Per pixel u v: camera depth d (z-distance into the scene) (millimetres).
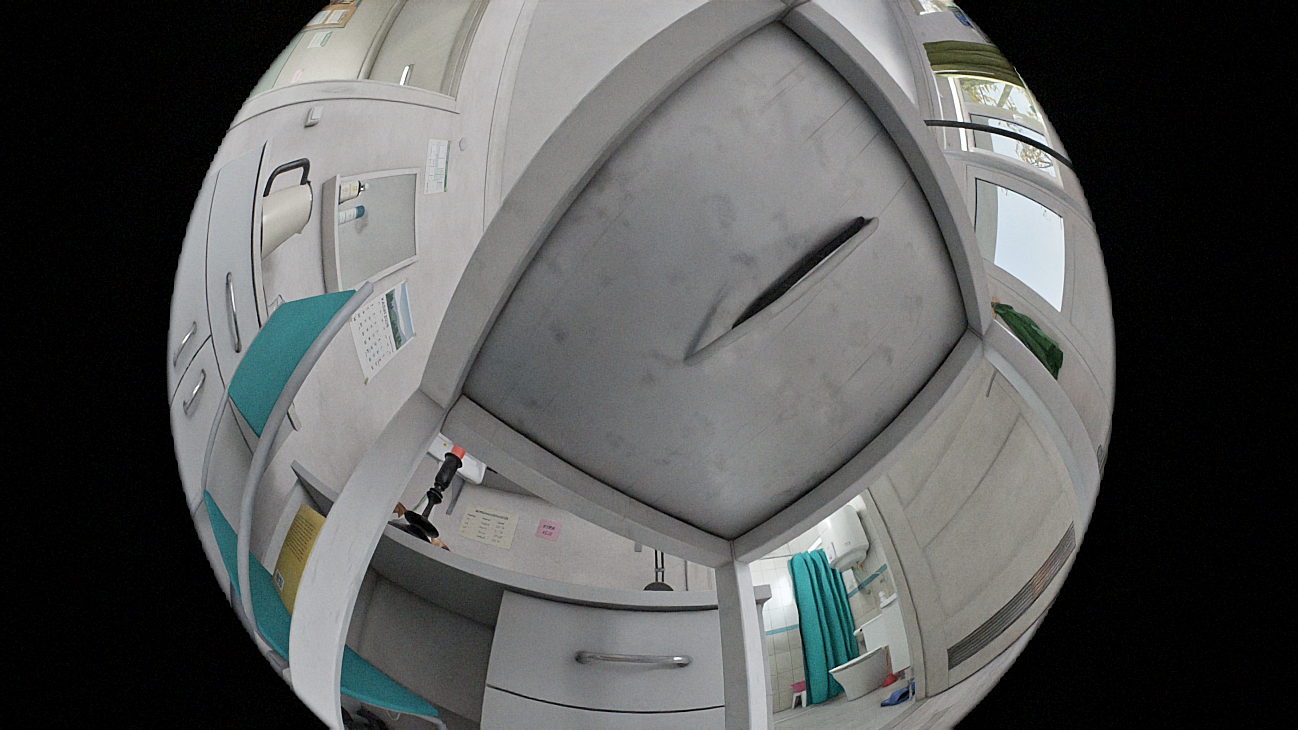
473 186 1554
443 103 902
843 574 2256
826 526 2350
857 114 109
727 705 139
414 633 433
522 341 191
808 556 2549
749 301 176
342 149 453
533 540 923
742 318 181
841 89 101
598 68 1360
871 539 2052
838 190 138
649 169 142
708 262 166
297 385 128
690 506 267
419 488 977
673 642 295
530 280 172
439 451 690
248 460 131
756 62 103
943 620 341
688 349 192
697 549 261
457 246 1568
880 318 175
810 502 251
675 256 165
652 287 174
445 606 534
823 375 199
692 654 277
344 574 65
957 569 437
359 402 891
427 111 832
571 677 232
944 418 794
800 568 2469
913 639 444
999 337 124
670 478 248
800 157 132
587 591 342
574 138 112
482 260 139
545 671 233
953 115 695
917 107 1069
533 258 166
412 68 1058
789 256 161
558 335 189
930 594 510
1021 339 650
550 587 338
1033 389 71
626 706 201
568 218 155
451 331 158
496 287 146
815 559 2538
